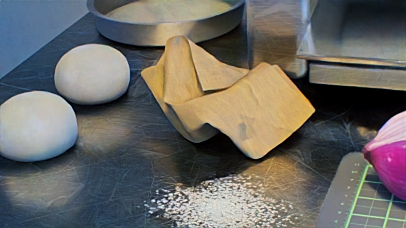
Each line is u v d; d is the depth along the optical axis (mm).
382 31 783
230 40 1012
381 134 675
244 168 744
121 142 804
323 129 797
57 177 755
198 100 756
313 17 817
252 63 851
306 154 758
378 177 710
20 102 781
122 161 772
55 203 716
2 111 782
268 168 741
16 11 1358
